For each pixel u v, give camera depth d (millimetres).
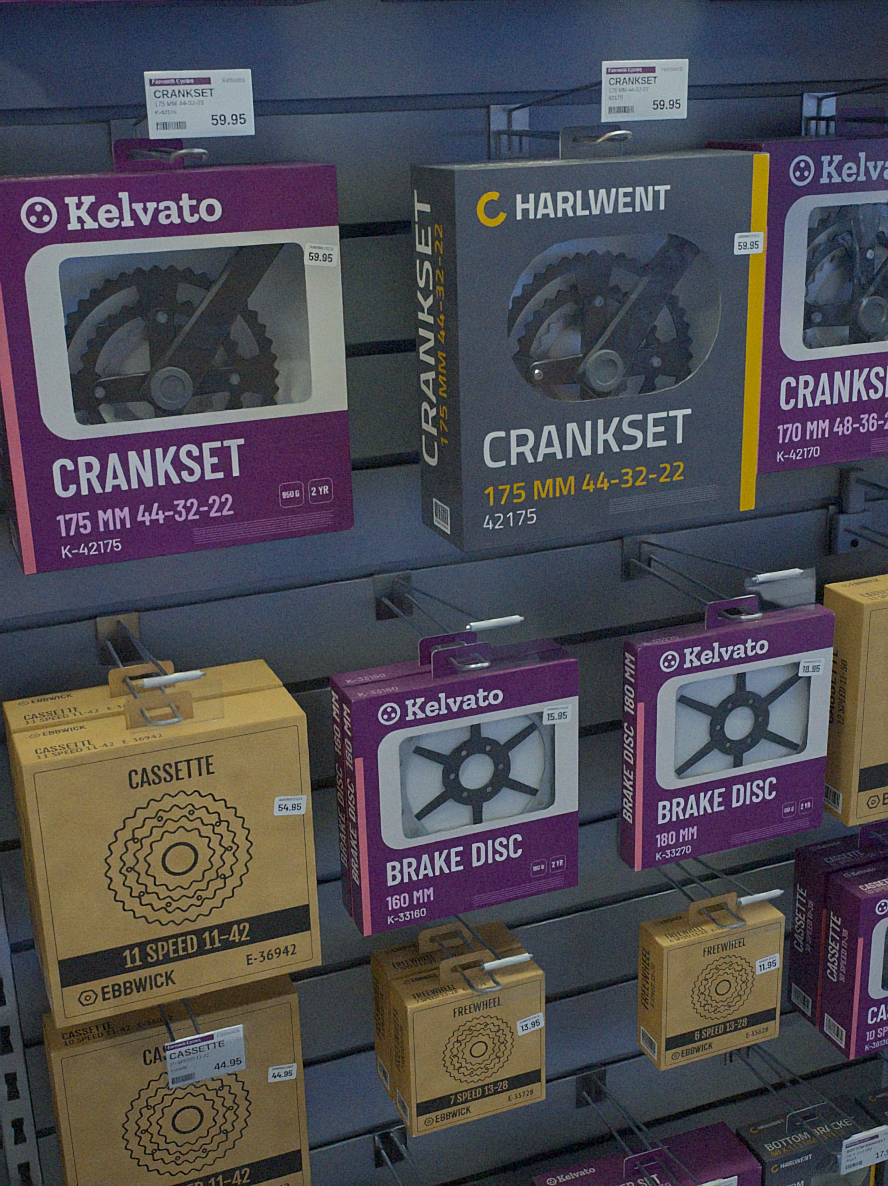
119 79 1144
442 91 1241
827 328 1375
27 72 1119
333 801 1402
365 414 1300
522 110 1269
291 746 1157
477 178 1065
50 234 1058
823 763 1378
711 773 1333
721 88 1348
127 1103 1287
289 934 1207
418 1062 1315
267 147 1201
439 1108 1339
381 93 1222
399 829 1227
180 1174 1330
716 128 1344
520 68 1260
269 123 1196
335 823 1410
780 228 1273
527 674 1229
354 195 1239
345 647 1359
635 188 1113
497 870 1276
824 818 1639
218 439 1148
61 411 1097
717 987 1411
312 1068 1483
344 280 1257
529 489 1155
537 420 1140
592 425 1159
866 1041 1503
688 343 1200
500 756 1249
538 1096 1378
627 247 1175
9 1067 1358
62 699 1191
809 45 1354
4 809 1283
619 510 1191
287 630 1332
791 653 1326
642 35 1292
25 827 1139
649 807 1318
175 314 1142
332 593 1338
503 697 1227
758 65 1341
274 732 1148
